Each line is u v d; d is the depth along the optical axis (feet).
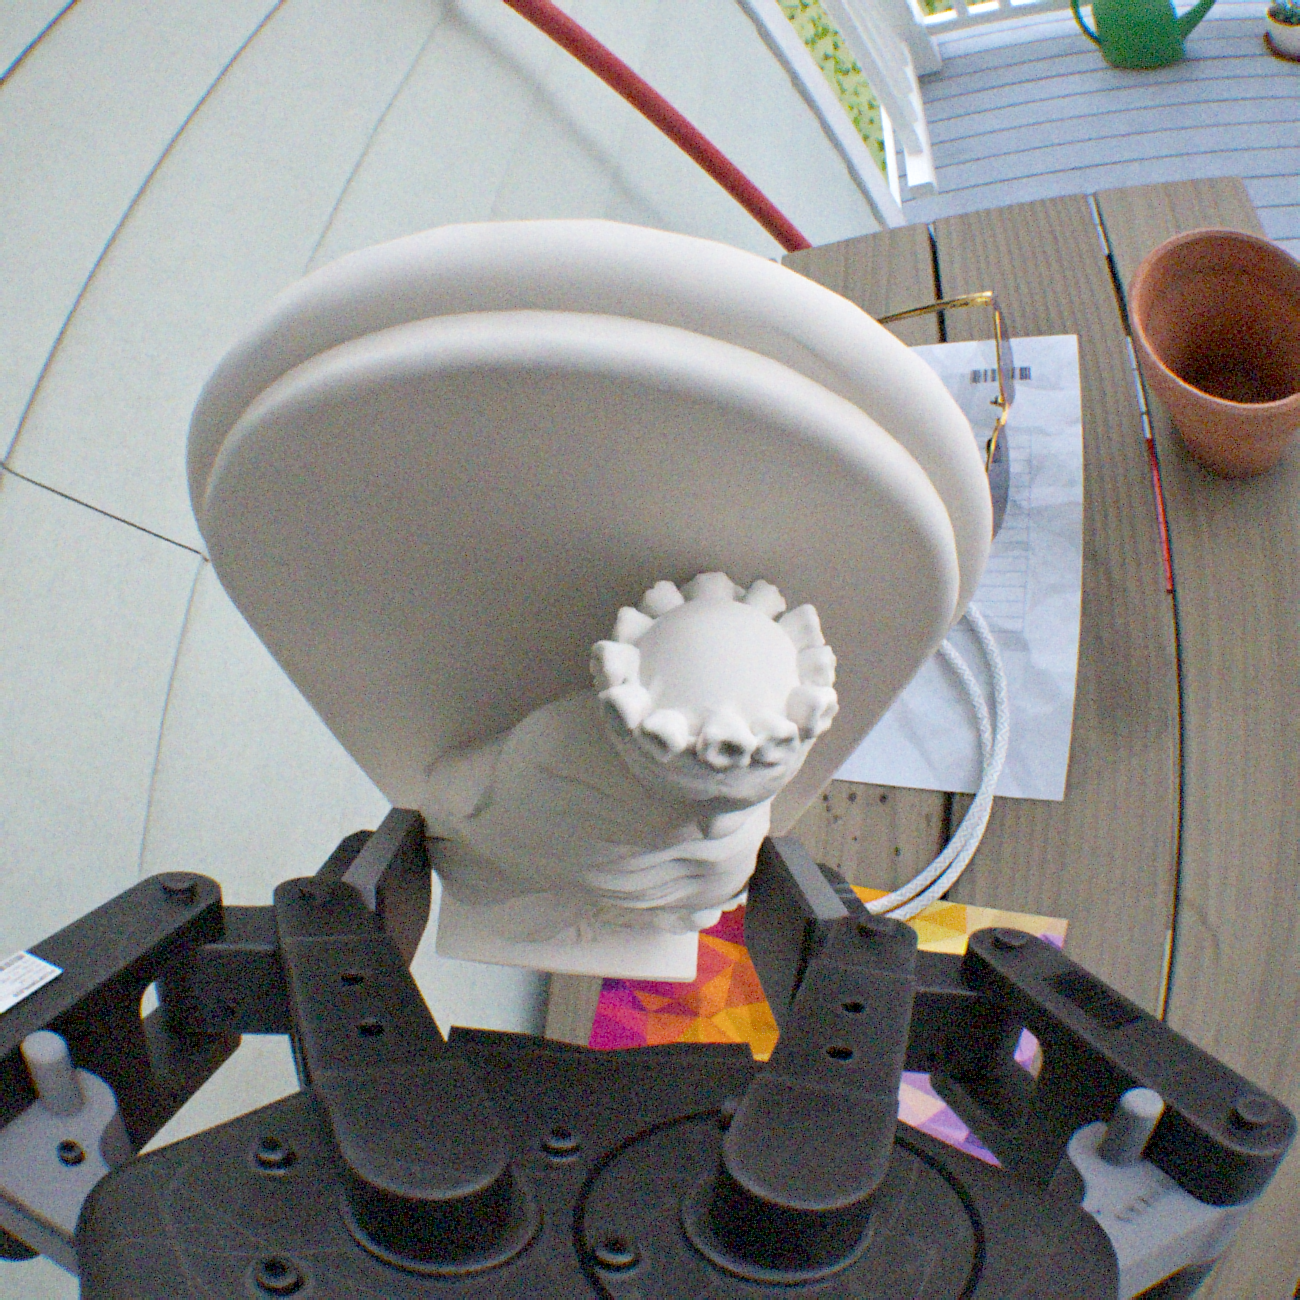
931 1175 0.178
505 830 0.360
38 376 0.824
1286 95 3.361
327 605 0.343
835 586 0.306
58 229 0.824
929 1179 0.176
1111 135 4.127
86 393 0.903
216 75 1.009
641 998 1.362
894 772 1.253
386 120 1.368
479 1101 0.168
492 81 1.616
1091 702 1.109
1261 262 0.862
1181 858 0.959
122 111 0.878
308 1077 0.239
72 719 0.871
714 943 1.325
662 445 0.242
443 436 0.242
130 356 0.958
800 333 0.224
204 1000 0.280
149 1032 0.270
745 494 0.261
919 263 1.524
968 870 1.137
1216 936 0.887
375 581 0.323
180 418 1.030
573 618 0.341
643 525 0.279
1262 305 0.916
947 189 4.751
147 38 0.885
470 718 0.451
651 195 2.180
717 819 0.273
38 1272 0.583
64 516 0.879
